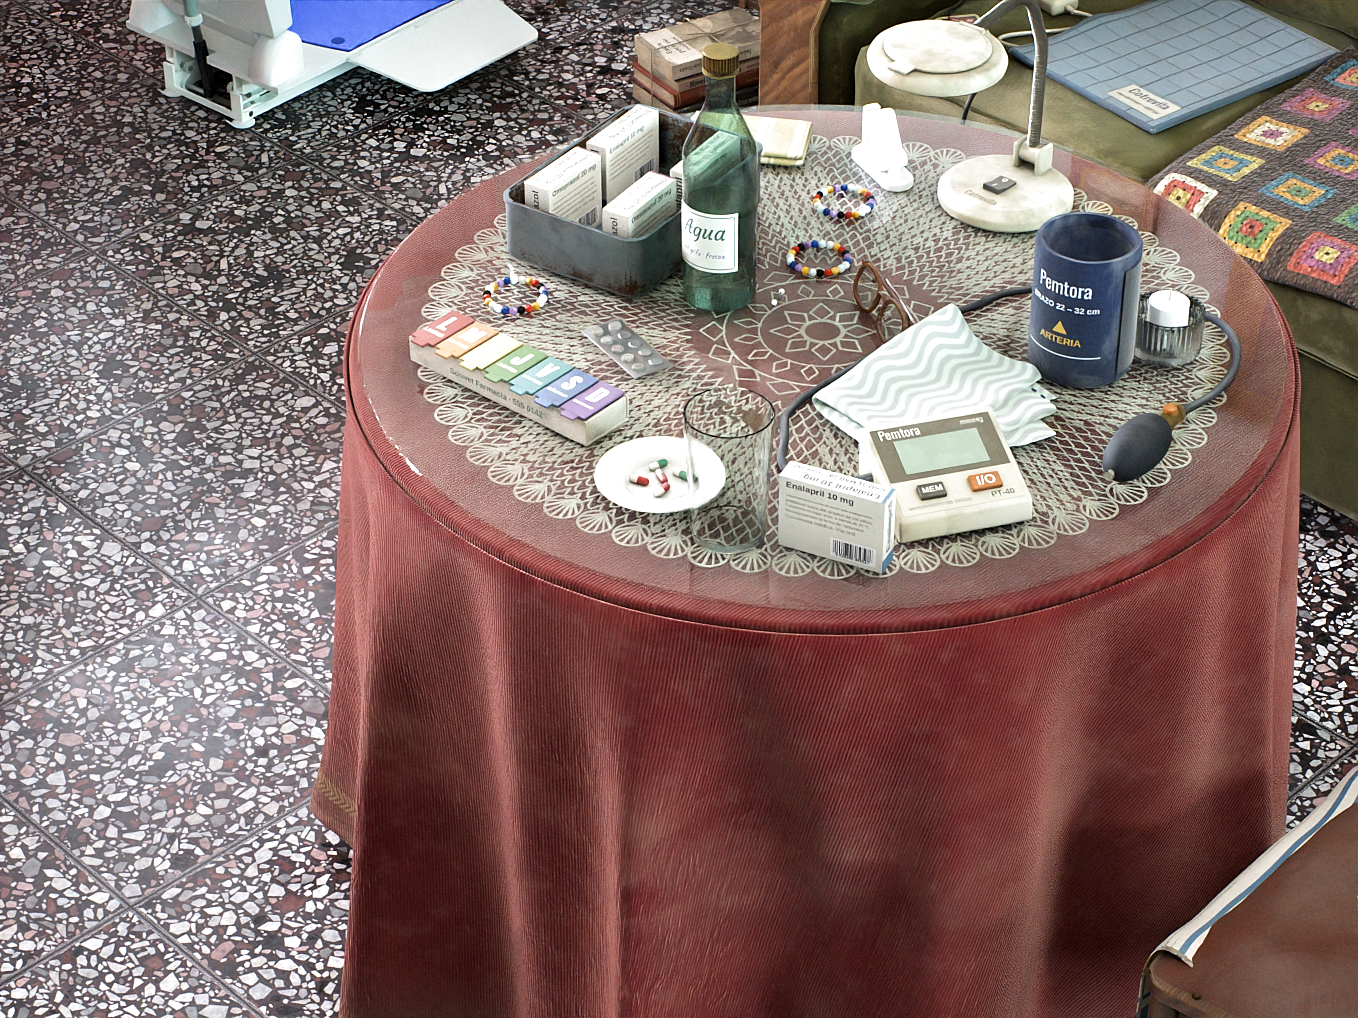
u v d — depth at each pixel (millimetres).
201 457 4008
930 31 2872
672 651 2555
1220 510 2651
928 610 2534
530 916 2838
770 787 2656
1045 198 3027
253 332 4260
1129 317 2757
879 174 3090
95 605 3746
